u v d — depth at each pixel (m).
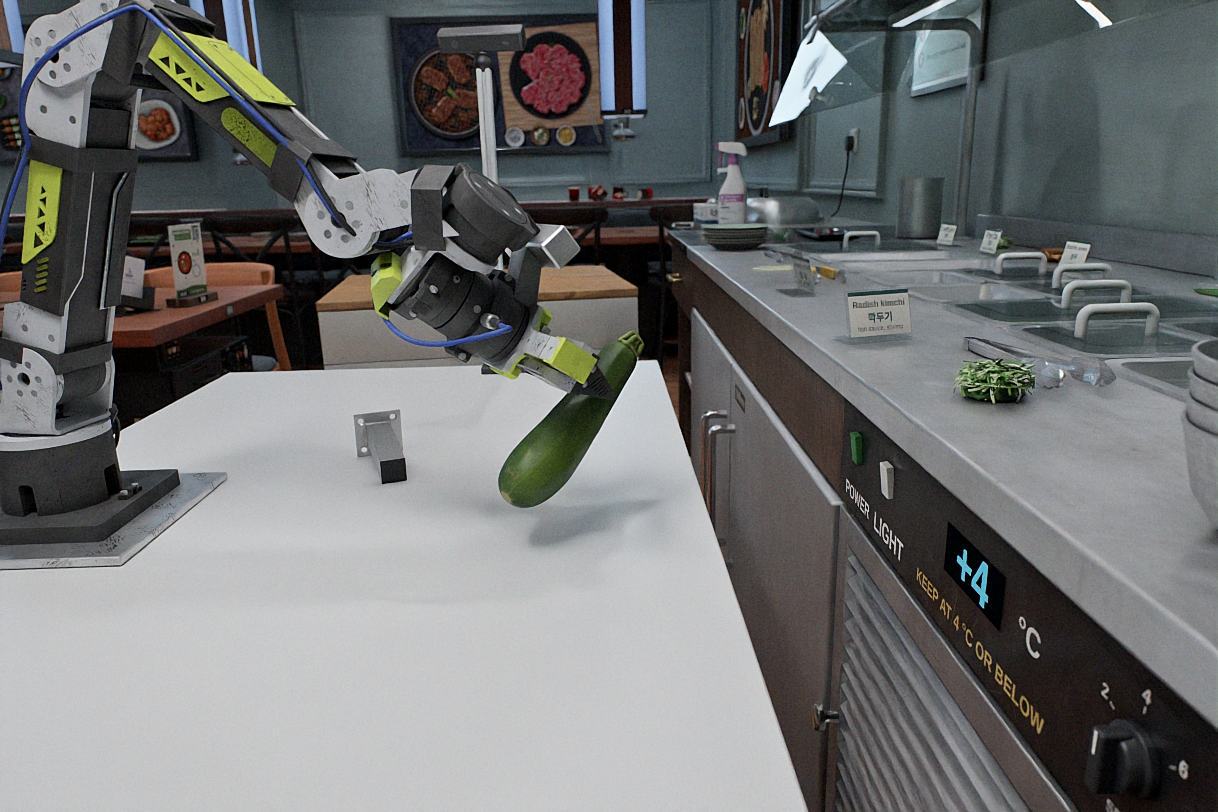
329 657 0.543
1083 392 0.666
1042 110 1.830
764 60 4.433
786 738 1.118
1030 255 1.354
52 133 0.643
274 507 0.797
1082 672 0.423
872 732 0.795
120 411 2.153
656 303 4.899
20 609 0.615
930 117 2.442
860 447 0.773
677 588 0.622
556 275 2.397
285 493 0.833
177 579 0.656
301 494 0.829
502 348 0.667
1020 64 1.919
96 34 0.610
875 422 0.689
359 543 0.713
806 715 0.999
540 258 0.667
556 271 2.502
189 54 0.587
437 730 0.468
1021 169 1.928
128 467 0.922
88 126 0.647
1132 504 0.445
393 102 6.394
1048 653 0.456
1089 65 1.652
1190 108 1.376
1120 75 1.556
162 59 0.606
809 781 0.993
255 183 6.061
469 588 0.630
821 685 0.923
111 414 0.775
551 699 0.494
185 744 0.462
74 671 0.534
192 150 6.367
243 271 3.023
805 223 2.889
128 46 0.604
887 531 0.711
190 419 1.106
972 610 0.549
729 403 1.534
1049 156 1.808
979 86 2.126
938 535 0.602
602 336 2.094
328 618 0.592
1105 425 0.581
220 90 0.603
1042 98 1.829
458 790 0.422
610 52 4.545
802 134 3.908
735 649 0.541
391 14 6.226
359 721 0.478
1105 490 0.465
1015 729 0.506
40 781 0.436
